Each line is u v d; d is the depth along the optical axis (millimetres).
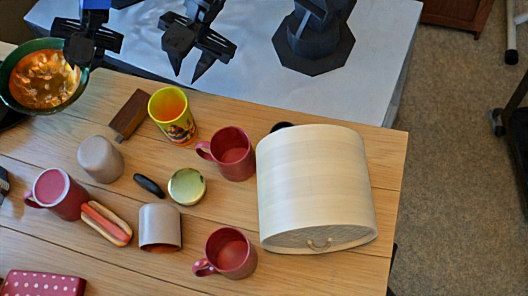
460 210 1693
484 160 1832
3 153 846
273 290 795
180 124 870
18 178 821
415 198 1702
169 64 1137
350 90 1168
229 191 901
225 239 815
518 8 2365
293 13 1188
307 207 713
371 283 831
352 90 1169
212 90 1112
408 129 1875
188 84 1112
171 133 882
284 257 838
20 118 886
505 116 1745
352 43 1246
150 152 920
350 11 1312
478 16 2044
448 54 2130
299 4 1134
